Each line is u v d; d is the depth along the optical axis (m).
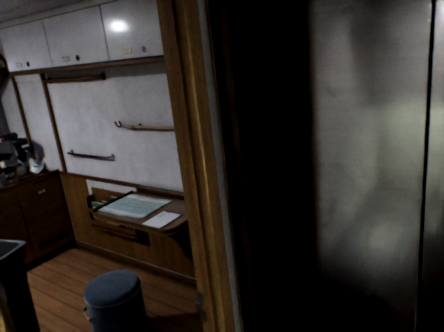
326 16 0.756
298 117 0.855
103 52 2.309
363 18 0.719
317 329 1.002
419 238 0.781
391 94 0.730
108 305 2.206
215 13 0.897
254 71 0.883
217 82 0.952
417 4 0.663
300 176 0.896
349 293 0.914
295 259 0.976
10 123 3.830
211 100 0.968
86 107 3.042
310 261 0.951
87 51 2.391
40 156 3.684
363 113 0.771
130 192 2.844
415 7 0.666
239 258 1.088
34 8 2.364
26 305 1.968
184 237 2.797
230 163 1.004
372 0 0.701
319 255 0.931
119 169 3.036
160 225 2.264
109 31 2.227
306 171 0.883
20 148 3.462
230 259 1.103
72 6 2.349
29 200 3.353
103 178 3.187
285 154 0.902
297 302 1.014
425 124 0.713
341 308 0.940
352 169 0.819
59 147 3.408
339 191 0.851
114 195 3.165
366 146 0.787
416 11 0.667
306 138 0.859
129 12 2.094
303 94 0.832
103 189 3.241
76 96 3.074
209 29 0.924
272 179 0.944
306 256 0.954
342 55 0.761
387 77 0.725
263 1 0.821
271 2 0.812
